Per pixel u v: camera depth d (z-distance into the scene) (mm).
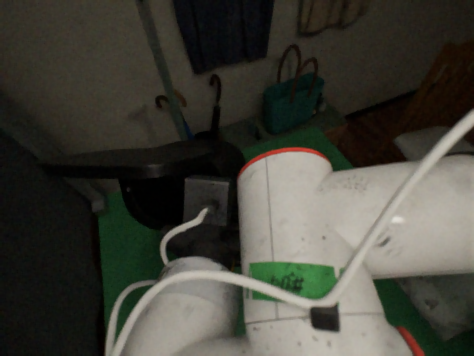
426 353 545
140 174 216
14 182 489
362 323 103
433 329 564
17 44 894
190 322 151
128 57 1070
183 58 1179
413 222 123
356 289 111
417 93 1315
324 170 155
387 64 1945
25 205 496
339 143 2144
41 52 935
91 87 1100
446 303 524
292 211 132
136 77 1151
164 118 1402
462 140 1466
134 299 609
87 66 1030
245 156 887
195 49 1109
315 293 107
